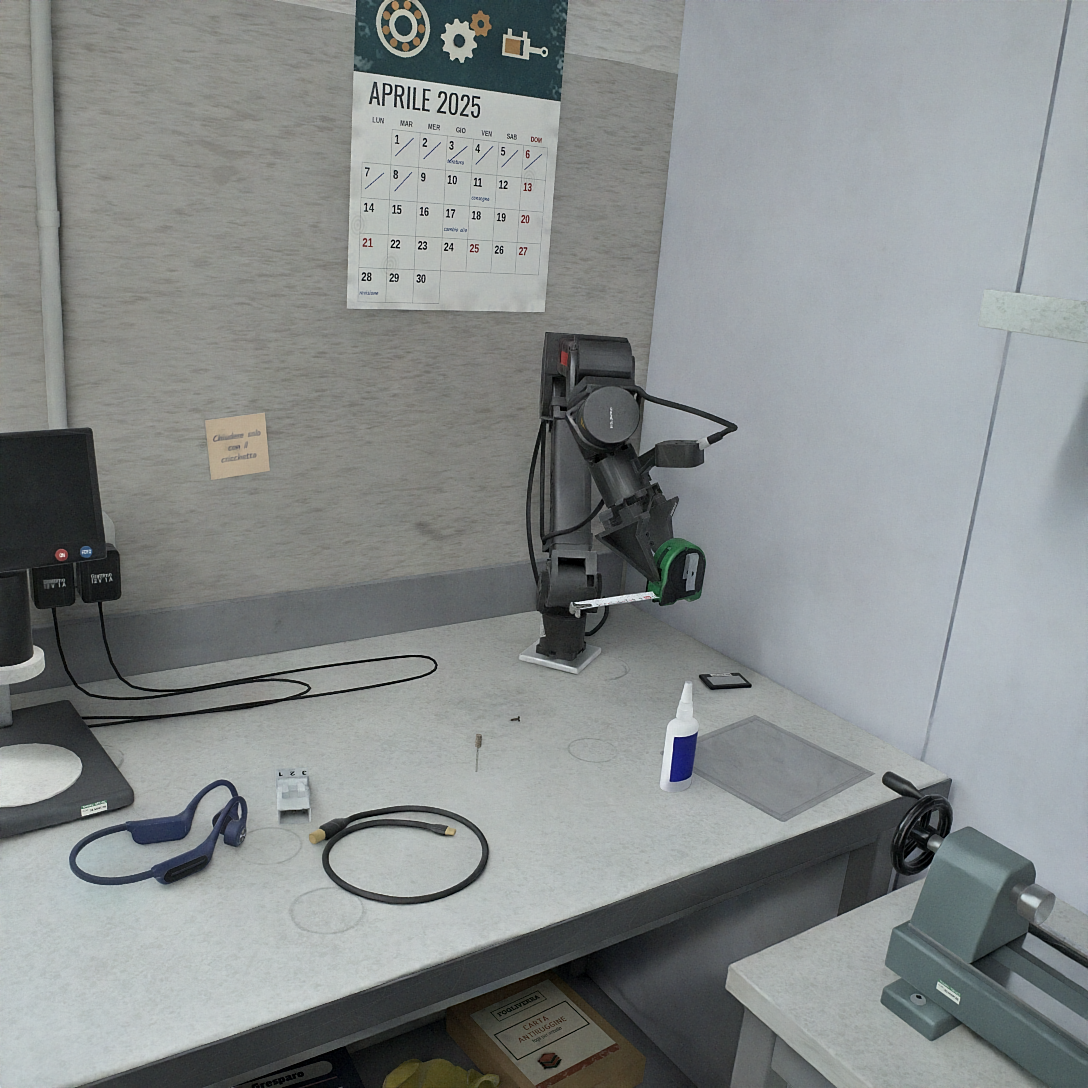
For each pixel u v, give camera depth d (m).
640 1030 1.745
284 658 1.374
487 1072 1.592
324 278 1.292
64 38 1.060
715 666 1.458
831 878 1.400
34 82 1.044
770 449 1.414
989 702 1.171
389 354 1.371
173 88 1.132
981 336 1.131
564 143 1.420
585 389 1.154
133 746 1.124
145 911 0.865
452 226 1.361
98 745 1.077
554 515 1.391
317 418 1.342
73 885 0.889
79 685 1.251
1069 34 1.008
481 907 0.908
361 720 1.225
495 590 1.556
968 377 1.150
